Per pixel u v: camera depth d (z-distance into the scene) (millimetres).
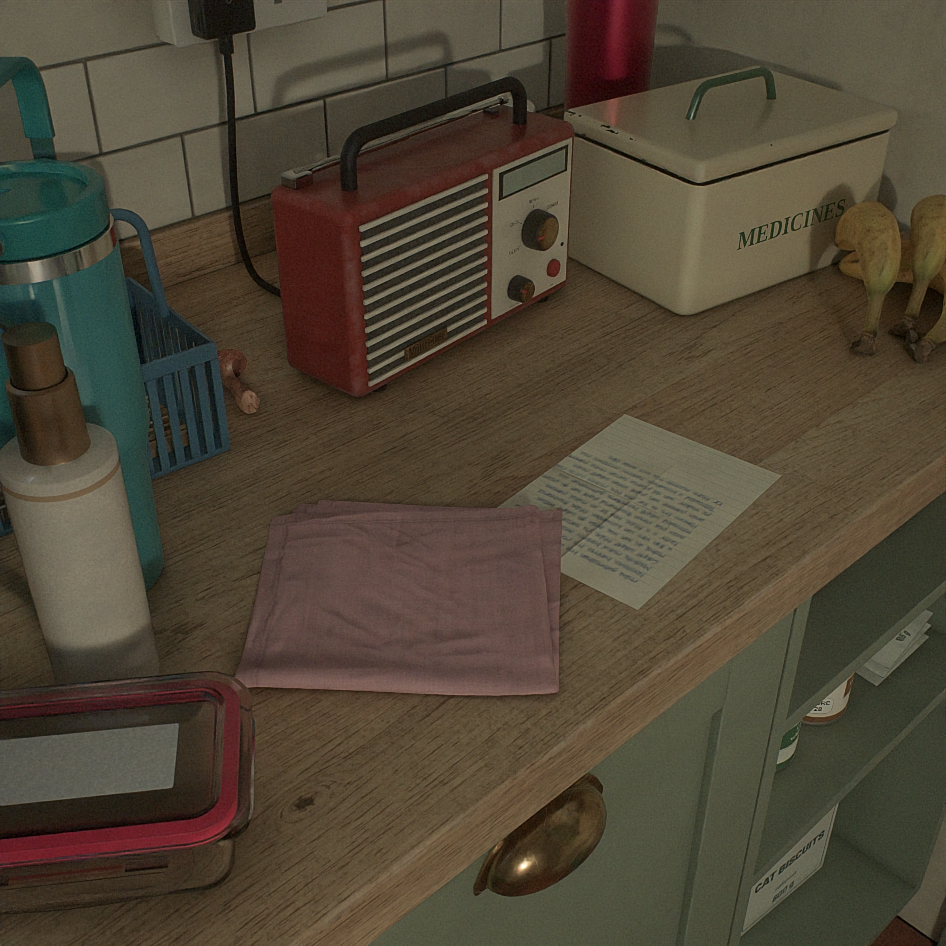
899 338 966
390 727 614
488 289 946
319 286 845
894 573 1065
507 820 596
